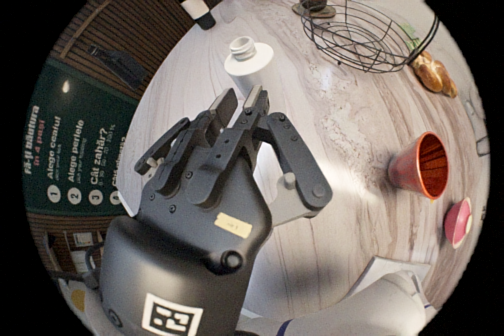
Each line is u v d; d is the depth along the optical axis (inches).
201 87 12.55
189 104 12.66
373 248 6.24
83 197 26.46
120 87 32.25
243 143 2.78
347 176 7.68
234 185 2.34
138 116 16.65
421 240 4.53
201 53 14.03
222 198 2.24
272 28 11.31
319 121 8.67
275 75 5.00
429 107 5.24
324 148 8.37
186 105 12.79
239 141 2.60
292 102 9.43
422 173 4.60
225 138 2.67
